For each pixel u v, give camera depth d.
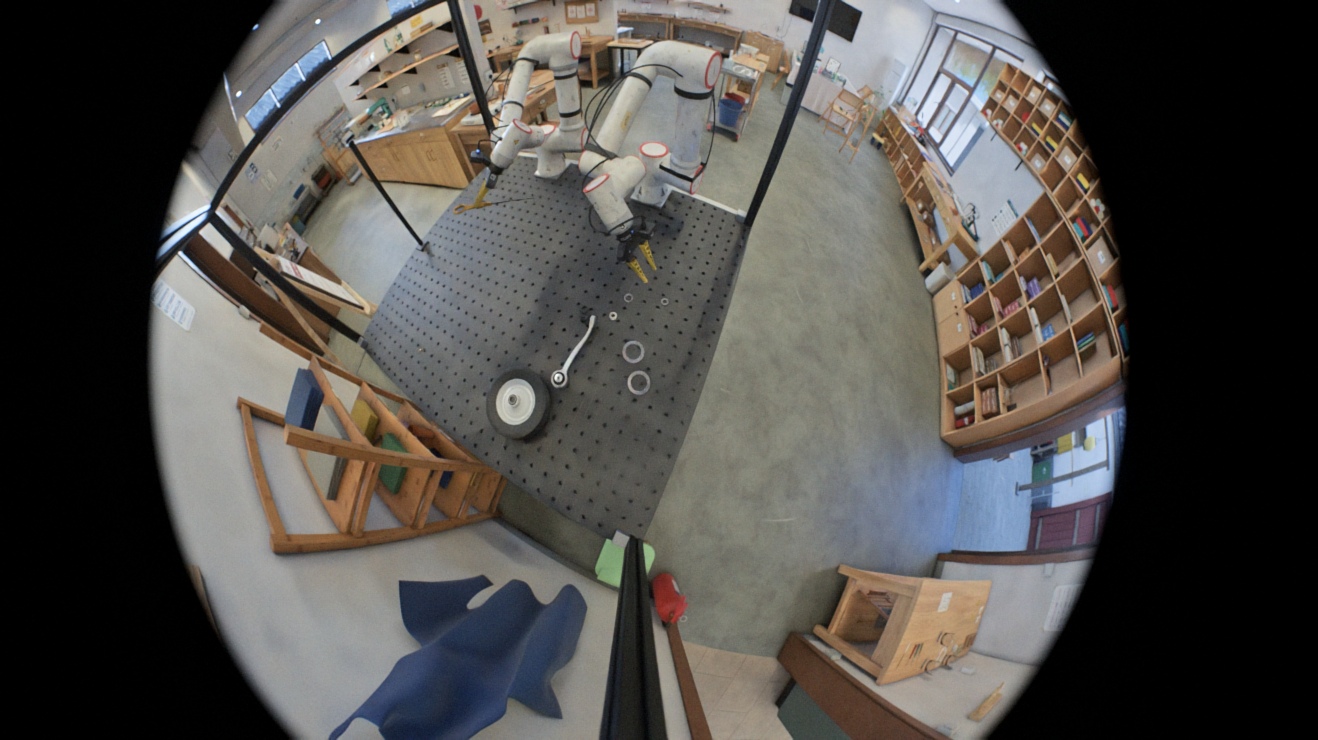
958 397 1.499
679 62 0.517
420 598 0.431
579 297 0.952
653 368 0.873
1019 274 0.734
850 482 1.494
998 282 0.992
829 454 1.565
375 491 0.735
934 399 1.676
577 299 0.949
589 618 0.867
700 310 0.942
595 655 0.641
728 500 1.491
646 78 0.576
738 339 1.822
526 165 1.228
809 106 3.283
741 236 1.063
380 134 1.736
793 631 1.167
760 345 1.811
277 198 1.752
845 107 2.887
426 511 0.765
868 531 1.363
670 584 1.180
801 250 2.118
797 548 1.372
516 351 0.885
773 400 1.688
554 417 0.830
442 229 1.089
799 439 1.603
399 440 0.813
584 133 0.998
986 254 1.141
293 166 1.827
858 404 1.675
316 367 0.567
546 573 1.083
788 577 1.310
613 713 0.111
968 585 0.505
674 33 4.285
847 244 2.198
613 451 0.801
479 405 0.822
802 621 1.187
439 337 0.899
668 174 0.925
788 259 2.074
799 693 0.853
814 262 2.082
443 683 0.232
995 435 0.988
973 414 1.349
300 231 2.526
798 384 1.724
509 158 0.704
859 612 1.029
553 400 0.835
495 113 1.582
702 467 1.556
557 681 0.455
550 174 1.151
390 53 1.015
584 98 3.062
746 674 1.074
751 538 1.410
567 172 1.192
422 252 1.045
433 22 0.940
